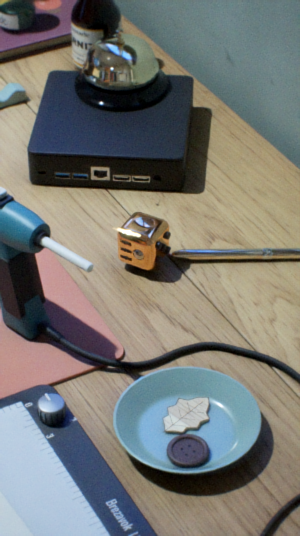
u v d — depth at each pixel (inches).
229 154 47.40
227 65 50.12
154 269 42.58
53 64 52.22
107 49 46.79
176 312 41.01
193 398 37.78
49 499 34.91
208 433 36.91
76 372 38.87
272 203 45.18
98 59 46.71
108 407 37.95
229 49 49.58
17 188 45.98
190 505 35.16
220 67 50.65
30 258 39.00
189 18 51.53
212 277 42.26
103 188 45.93
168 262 42.84
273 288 41.83
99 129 46.15
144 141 45.56
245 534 34.39
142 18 55.14
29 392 37.95
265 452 36.57
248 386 38.53
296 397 38.16
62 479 35.43
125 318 40.83
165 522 34.73
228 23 48.99
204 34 50.89
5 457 36.05
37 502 34.83
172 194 45.62
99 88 47.62
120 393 38.38
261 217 44.59
